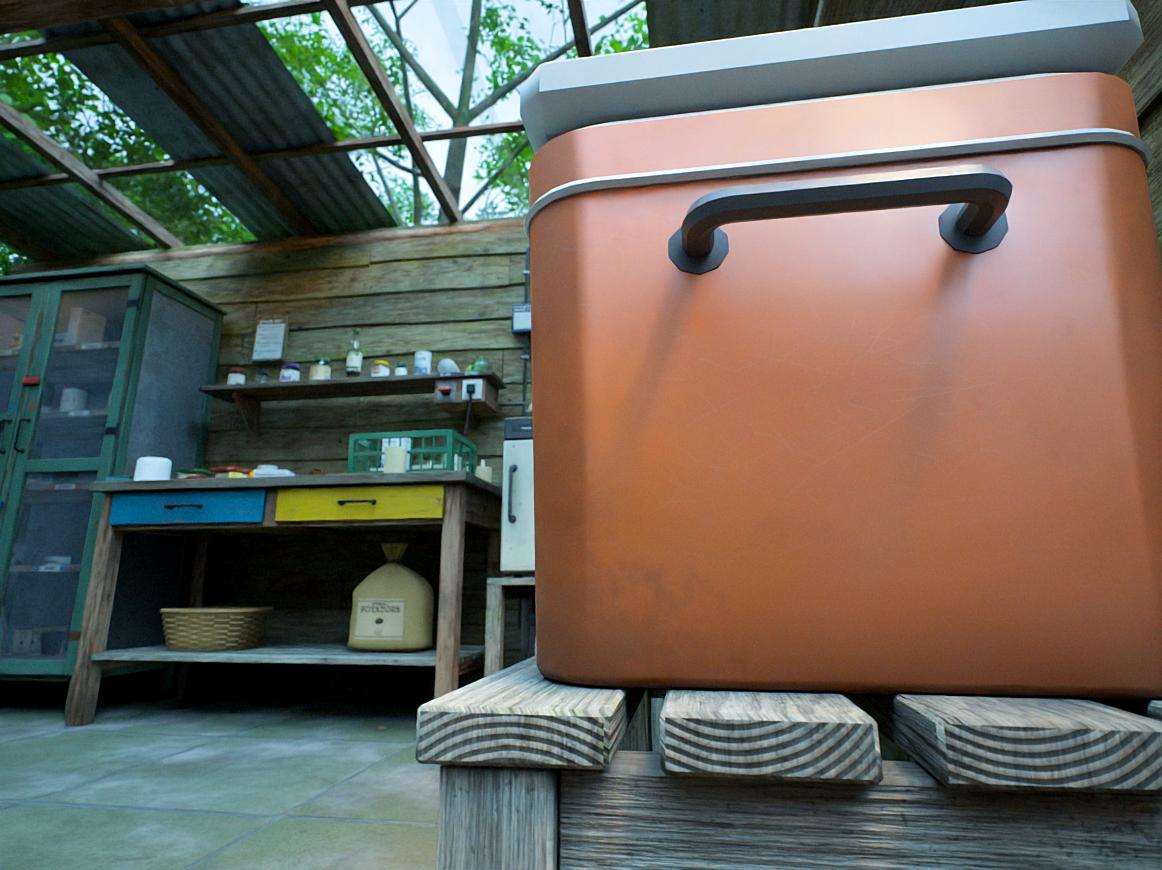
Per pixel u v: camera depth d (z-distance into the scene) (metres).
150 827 1.328
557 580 0.319
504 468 2.314
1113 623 0.270
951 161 0.320
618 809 0.251
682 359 0.322
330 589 2.888
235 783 1.622
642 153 0.348
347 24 2.227
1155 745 0.219
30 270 3.579
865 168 0.327
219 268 3.381
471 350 3.050
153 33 2.349
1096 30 0.325
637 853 0.246
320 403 3.111
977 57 0.336
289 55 21.080
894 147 0.326
